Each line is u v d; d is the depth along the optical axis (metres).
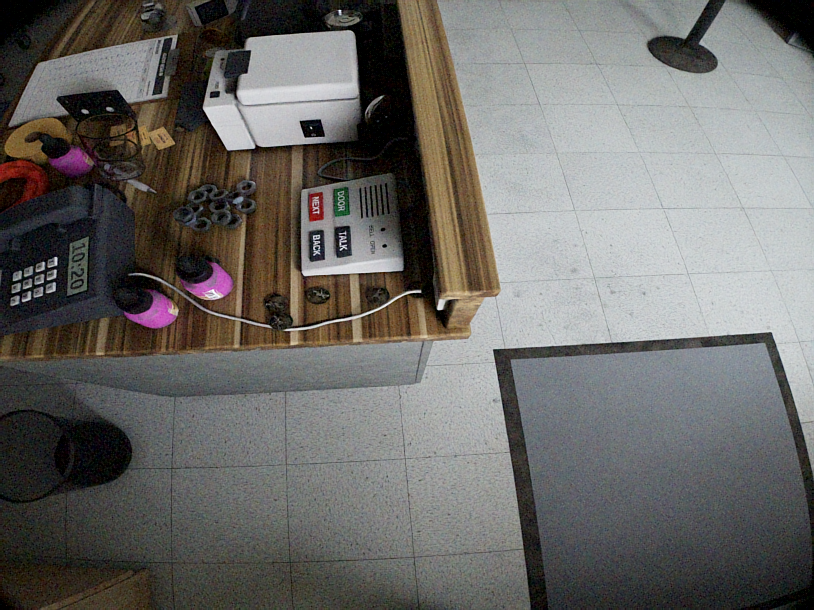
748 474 1.153
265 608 1.046
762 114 1.665
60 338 0.526
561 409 1.227
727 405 1.226
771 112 1.672
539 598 1.050
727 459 1.170
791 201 1.499
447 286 0.369
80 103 0.612
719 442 1.188
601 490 1.147
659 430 1.203
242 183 0.600
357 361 0.769
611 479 1.157
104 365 0.680
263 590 1.063
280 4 0.752
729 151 1.581
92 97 0.602
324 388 1.152
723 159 1.565
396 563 1.090
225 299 0.544
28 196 0.570
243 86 0.514
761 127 1.635
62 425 0.941
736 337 1.305
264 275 0.556
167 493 1.151
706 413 1.219
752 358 1.277
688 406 1.227
